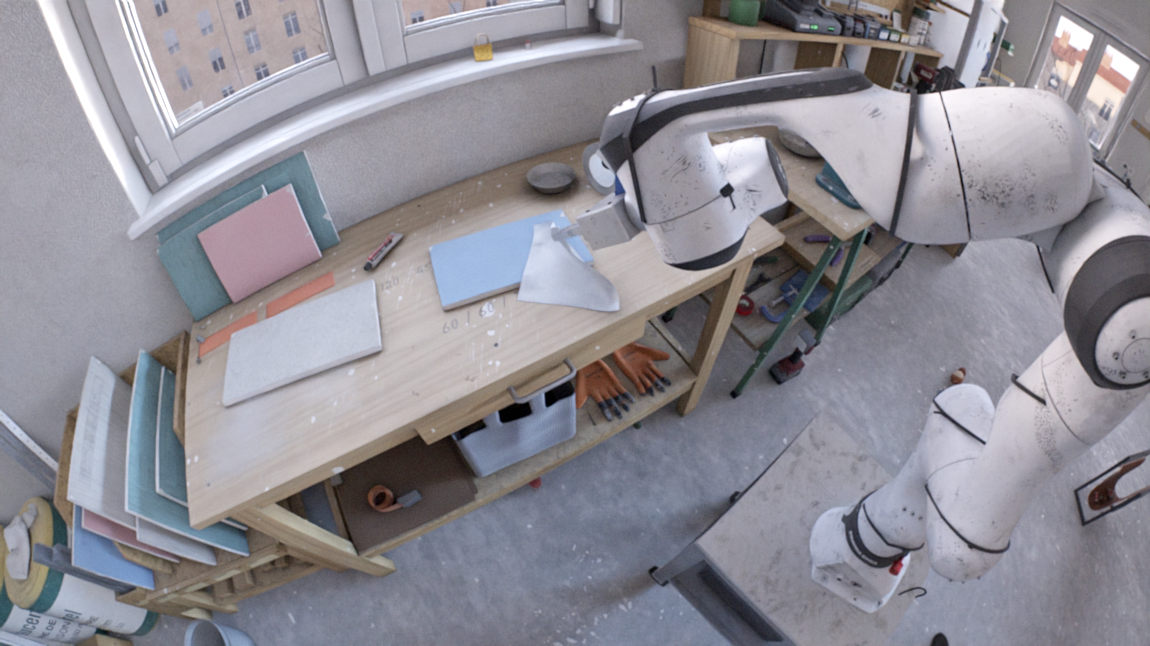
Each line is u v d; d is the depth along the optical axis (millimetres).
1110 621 542
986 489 275
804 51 1154
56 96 259
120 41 335
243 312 722
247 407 584
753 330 1381
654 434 1423
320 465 532
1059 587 773
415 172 908
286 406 590
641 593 1088
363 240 848
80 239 441
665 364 1281
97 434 492
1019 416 248
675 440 1407
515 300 732
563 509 1261
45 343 448
